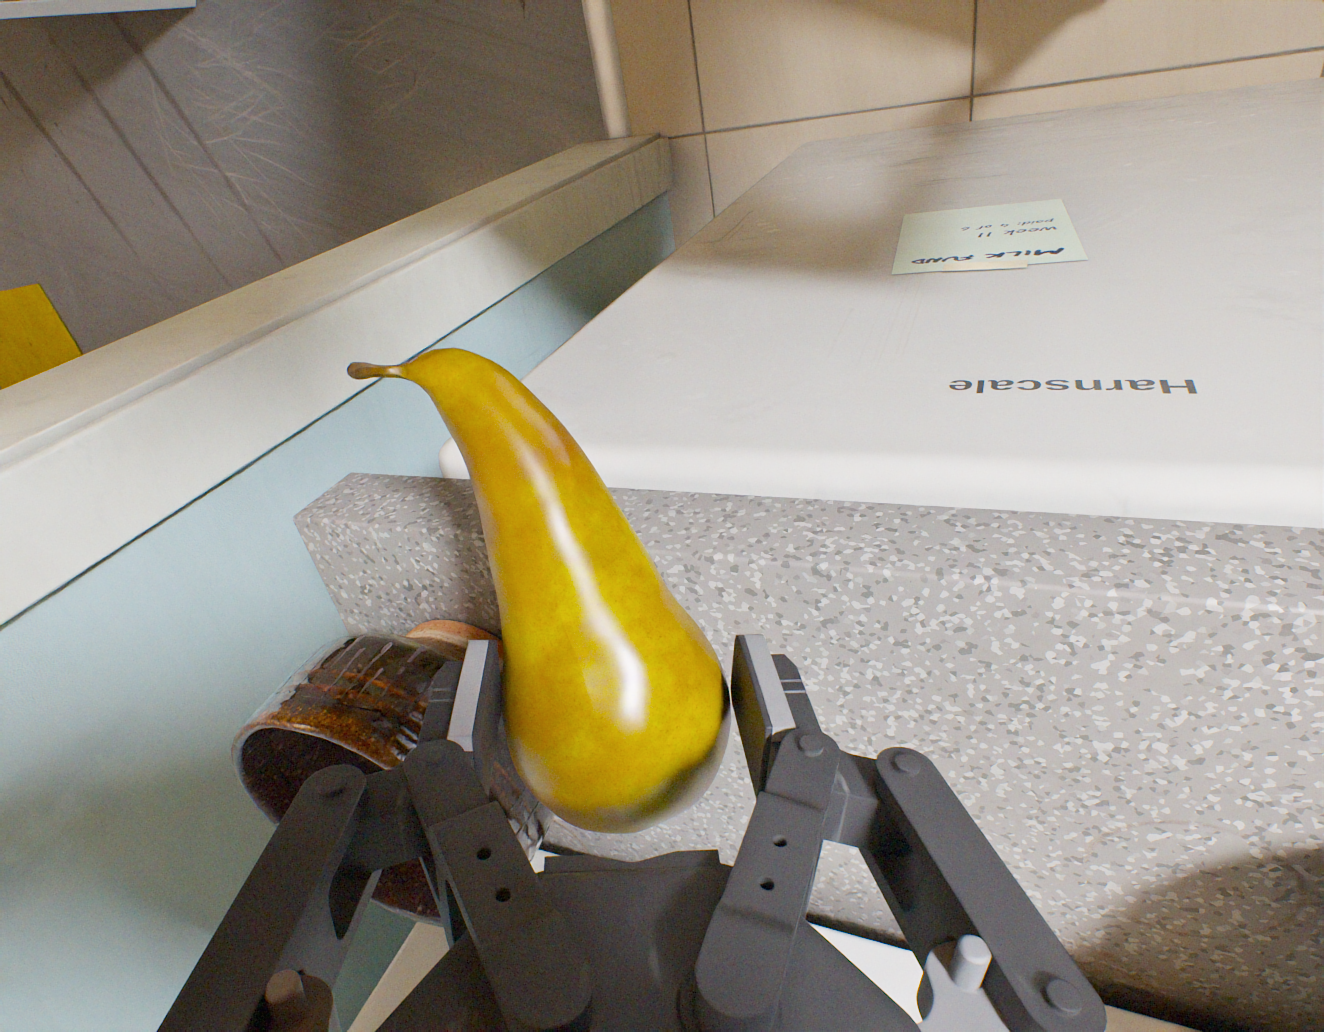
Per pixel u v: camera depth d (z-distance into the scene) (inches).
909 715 10.50
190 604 19.31
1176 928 10.86
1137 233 18.23
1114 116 30.43
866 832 6.31
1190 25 32.10
